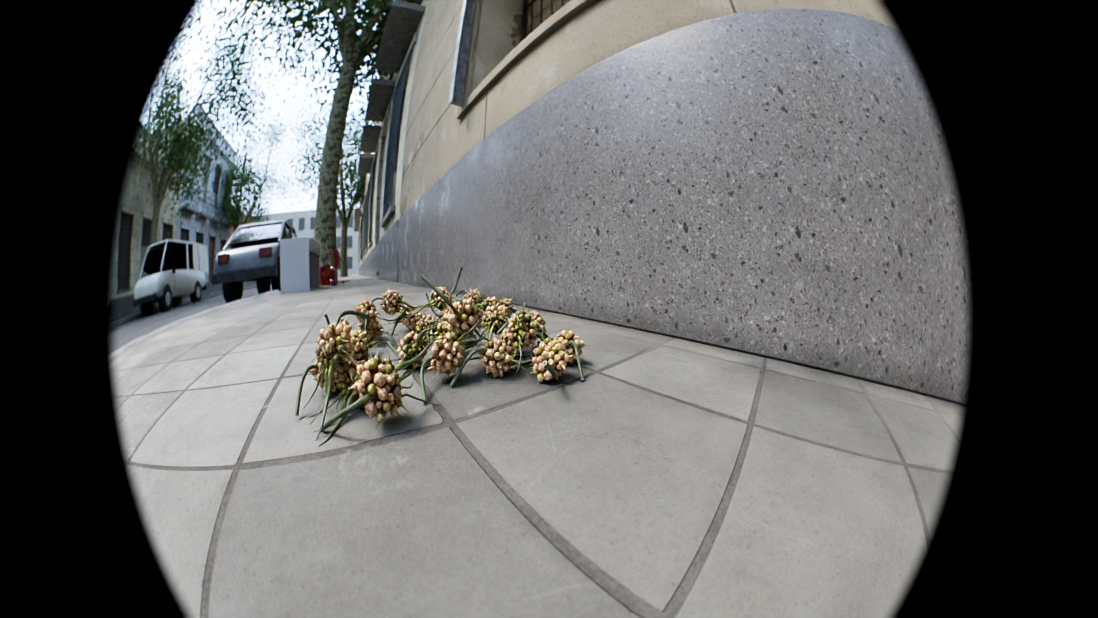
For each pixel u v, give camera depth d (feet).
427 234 5.863
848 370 0.757
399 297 1.531
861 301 0.679
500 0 3.884
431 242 5.624
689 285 1.589
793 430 0.539
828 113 0.641
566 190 2.382
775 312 1.146
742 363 1.153
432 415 0.741
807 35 0.540
